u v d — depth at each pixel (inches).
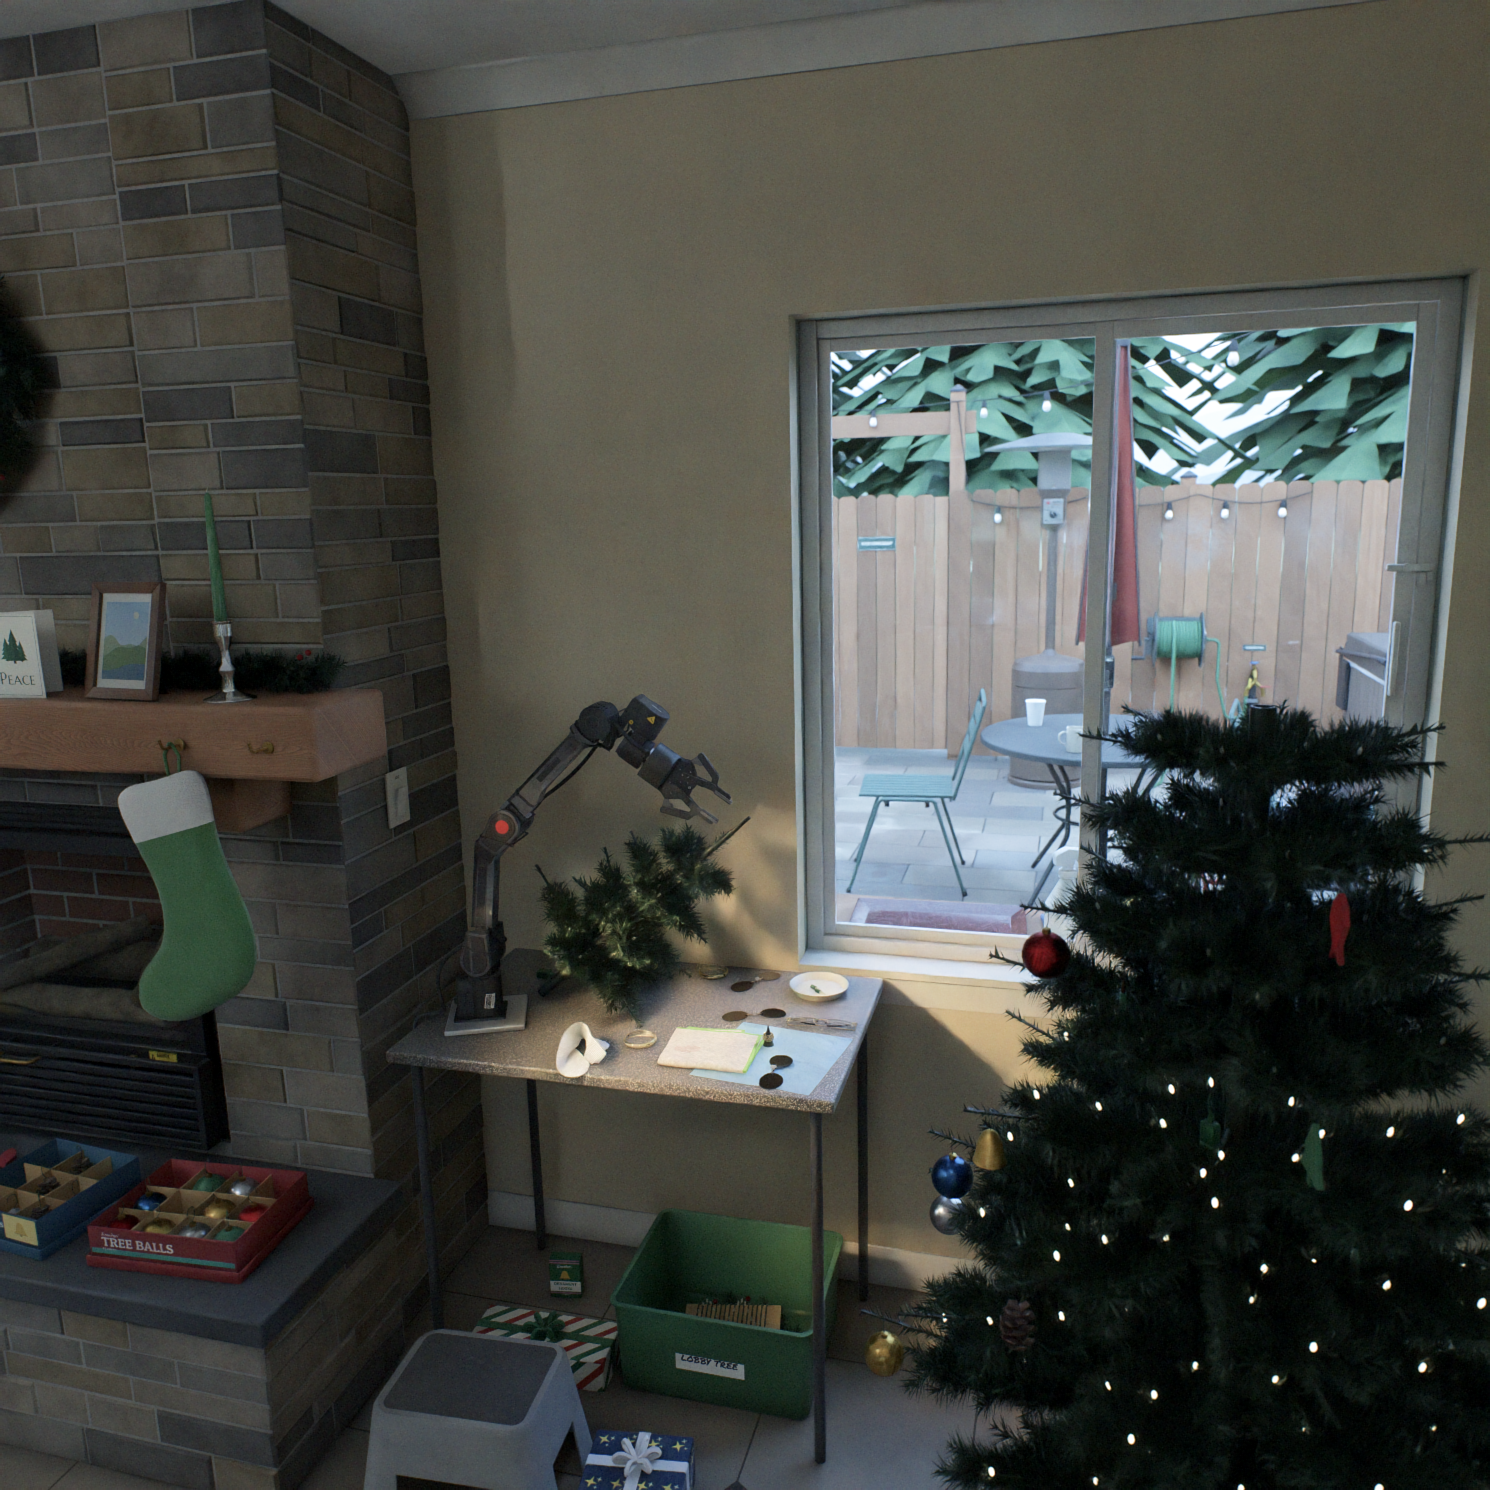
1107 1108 65.42
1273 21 77.87
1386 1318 58.20
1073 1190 67.14
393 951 96.21
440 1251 105.08
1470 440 79.55
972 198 84.89
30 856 117.49
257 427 83.99
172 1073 109.60
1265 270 80.83
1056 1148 61.09
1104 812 63.89
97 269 84.92
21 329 87.46
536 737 102.75
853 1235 104.01
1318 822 61.12
